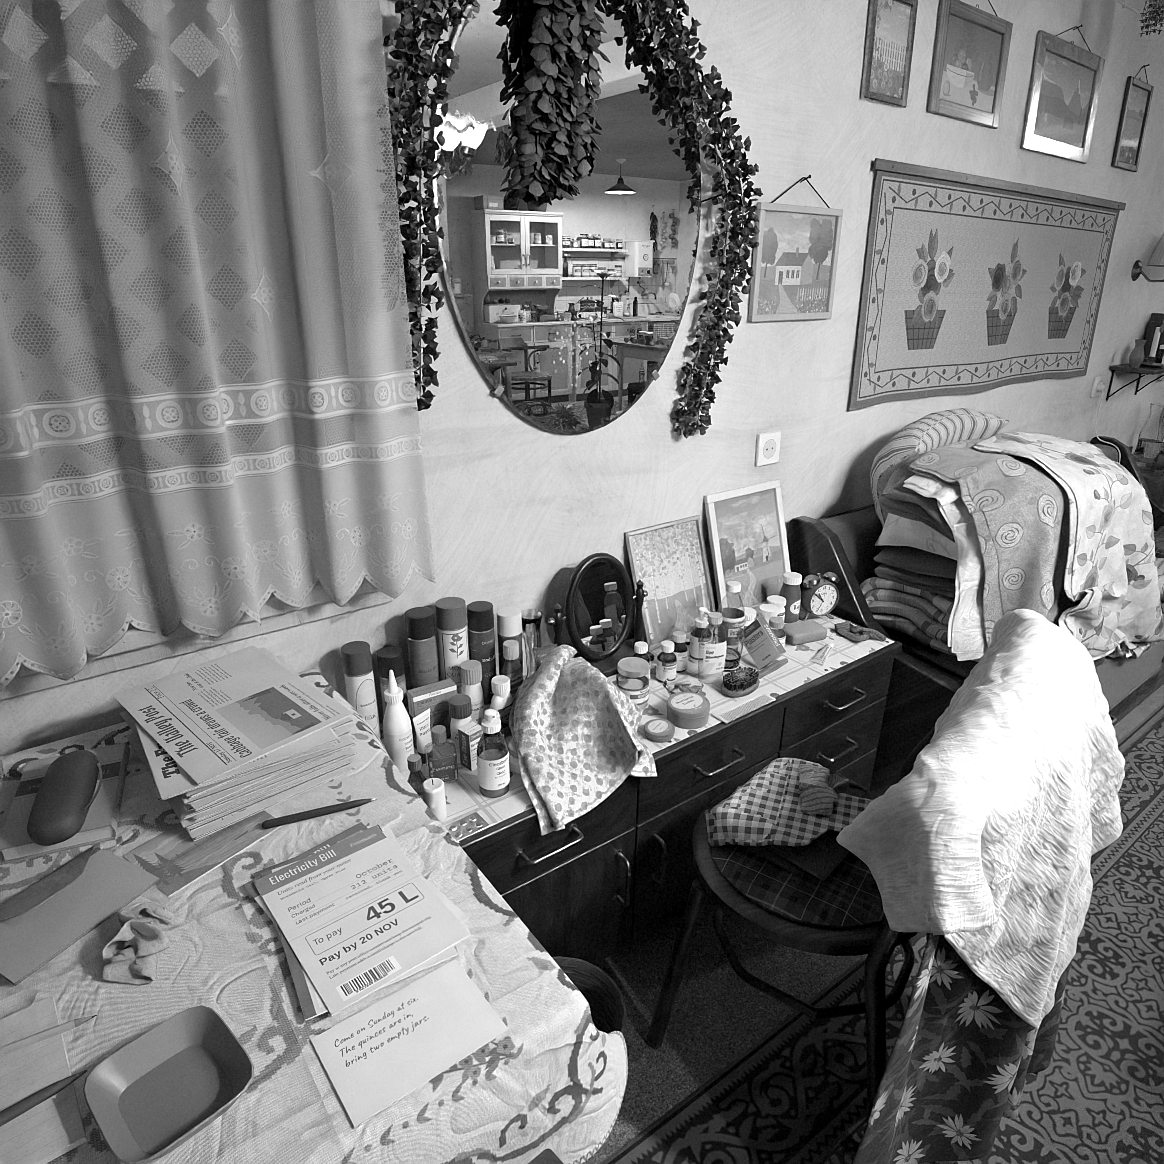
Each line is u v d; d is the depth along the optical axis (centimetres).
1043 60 215.3
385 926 76.4
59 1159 55.2
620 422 166.7
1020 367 263.5
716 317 169.0
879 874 91.5
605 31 126.1
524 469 155.9
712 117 149.2
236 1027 66.5
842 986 158.4
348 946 74.0
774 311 182.8
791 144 170.5
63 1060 62.1
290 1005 68.7
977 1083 111.8
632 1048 146.4
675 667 166.2
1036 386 276.6
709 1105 135.1
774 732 165.0
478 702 148.1
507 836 125.0
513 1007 68.9
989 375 250.2
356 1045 64.9
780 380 192.8
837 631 189.4
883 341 211.5
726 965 164.5
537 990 70.7
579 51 126.1
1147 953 163.9
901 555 197.2
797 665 174.4
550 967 73.1
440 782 123.6
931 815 82.5
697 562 189.6
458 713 139.4
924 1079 114.0
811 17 162.4
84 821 86.3
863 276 199.4
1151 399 351.7
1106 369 309.9
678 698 153.9
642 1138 129.7
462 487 148.7
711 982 160.4
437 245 124.5
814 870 121.4
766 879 124.4
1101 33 232.6
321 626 140.3
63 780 88.9
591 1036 71.0
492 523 155.4
